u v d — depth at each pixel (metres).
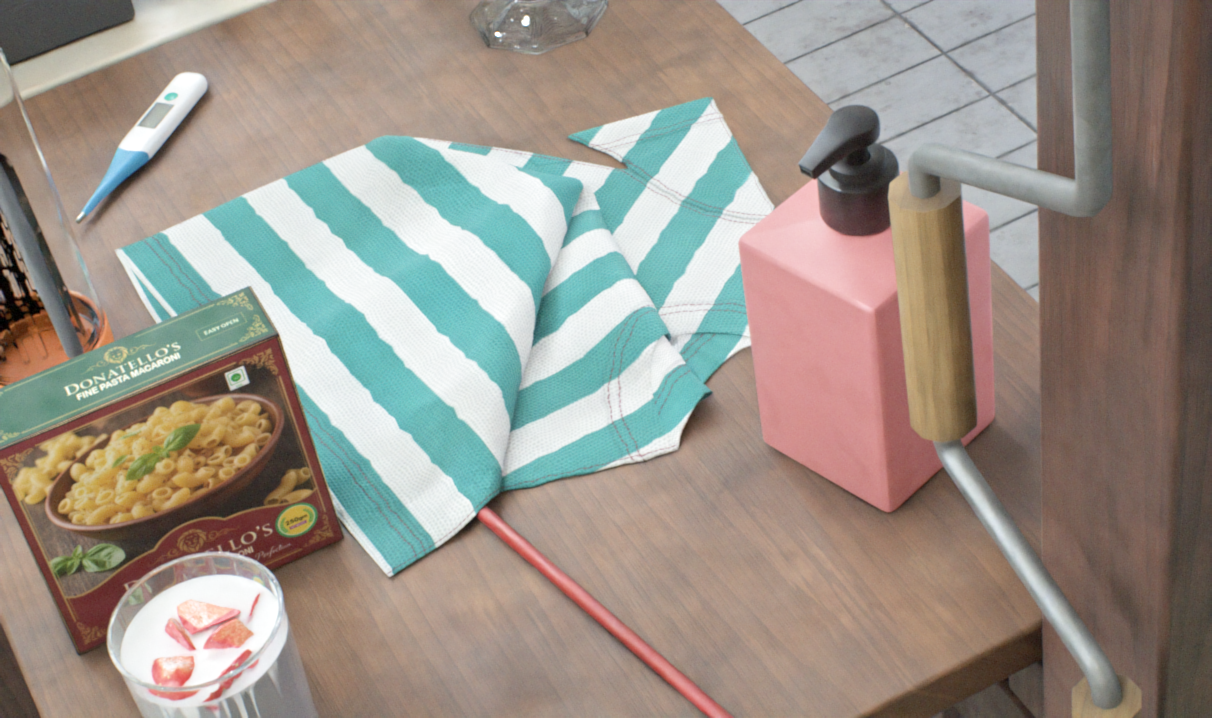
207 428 0.981
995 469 1.034
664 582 1.012
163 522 1.001
